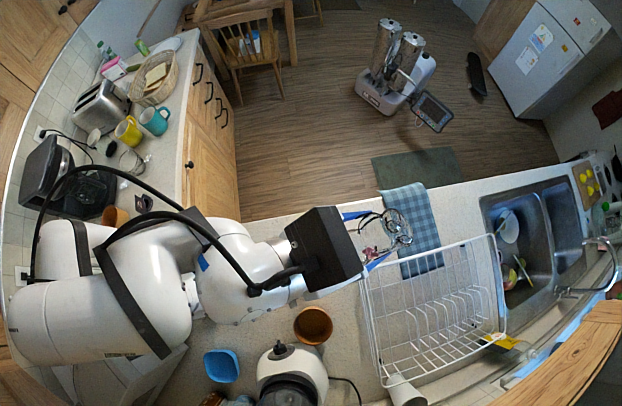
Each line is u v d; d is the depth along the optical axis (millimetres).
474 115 1766
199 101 971
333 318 558
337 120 1731
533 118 1736
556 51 879
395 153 1659
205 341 540
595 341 75
